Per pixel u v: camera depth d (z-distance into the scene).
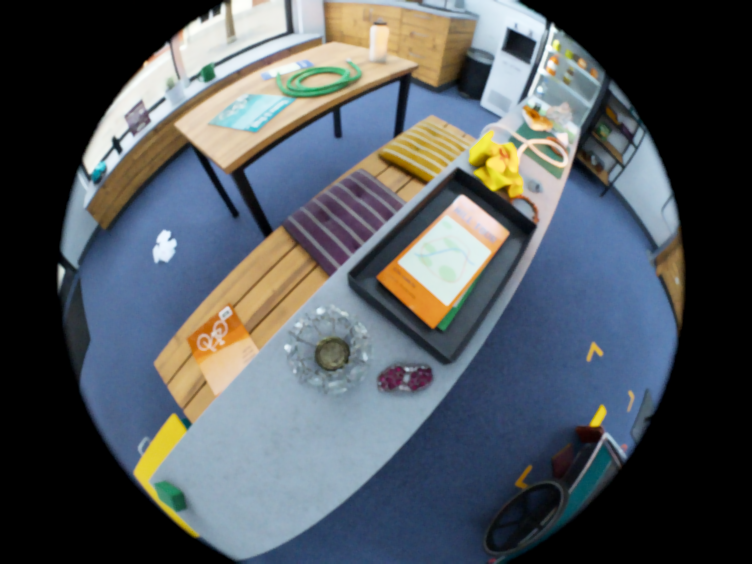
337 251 0.815
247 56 1.603
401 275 0.403
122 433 0.856
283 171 1.582
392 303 0.399
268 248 0.868
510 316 1.270
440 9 1.199
